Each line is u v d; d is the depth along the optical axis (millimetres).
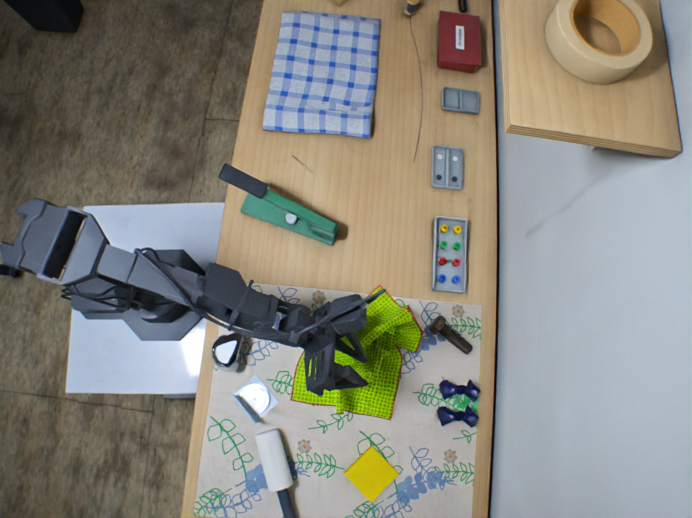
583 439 574
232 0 2138
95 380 930
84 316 953
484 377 904
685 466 398
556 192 735
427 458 859
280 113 994
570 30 432
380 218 973
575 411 604
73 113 1941
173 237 1018
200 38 2073
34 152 1885
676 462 409
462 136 1034
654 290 471
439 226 974
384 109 1039
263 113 1018
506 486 797
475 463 862
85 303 916
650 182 493
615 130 441
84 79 1986
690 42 442
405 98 1049
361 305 630
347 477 831
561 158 725
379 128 1026
